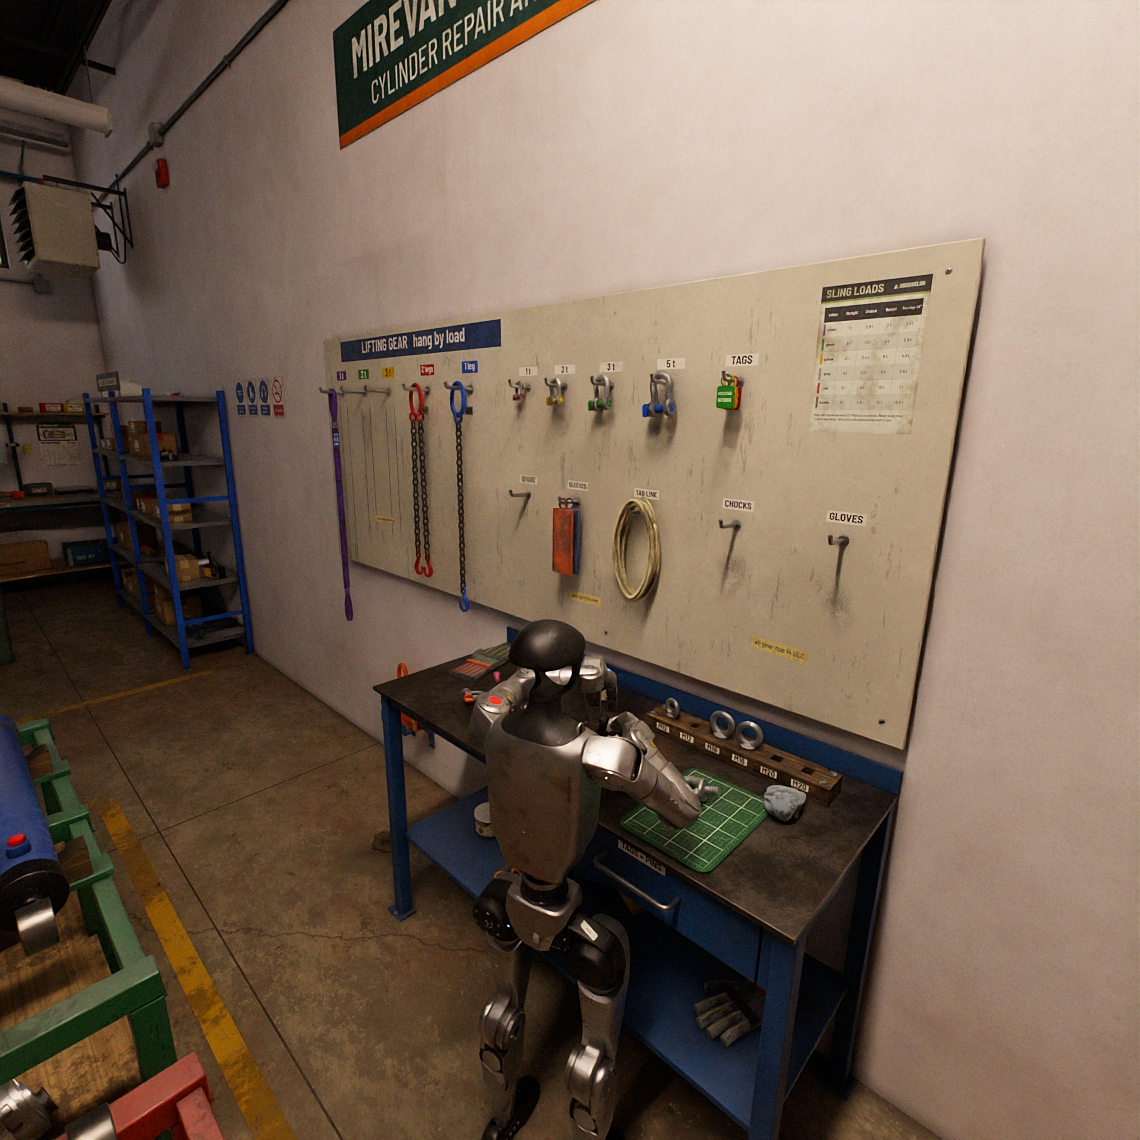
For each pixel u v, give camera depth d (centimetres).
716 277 148.9
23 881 123.3
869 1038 154.4
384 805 268.2
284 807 265.6
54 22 442.5
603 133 164.1
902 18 114.5
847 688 139.0
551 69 172.4
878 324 122.1
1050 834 120.1
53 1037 108.4
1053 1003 124.4
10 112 527.4
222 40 311.7
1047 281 106.6
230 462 400.9
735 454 148.4
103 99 469.6
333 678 347.0
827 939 158.0
